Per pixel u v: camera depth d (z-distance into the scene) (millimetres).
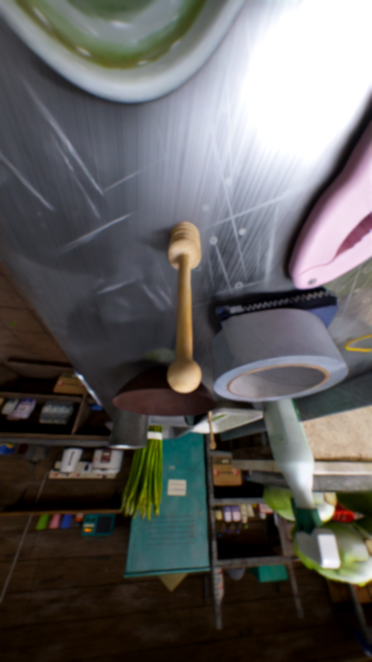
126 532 1641
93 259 140
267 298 168
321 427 554
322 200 99
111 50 61
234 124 83
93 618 1362
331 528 511
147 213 113
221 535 1752
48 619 1322
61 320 202
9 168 96
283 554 1661
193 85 74
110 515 1591
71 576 1448
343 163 93
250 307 164
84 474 1784
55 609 1350
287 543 1701
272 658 1415
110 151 91
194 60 57
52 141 88
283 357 123
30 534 1528
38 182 101
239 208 110
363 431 574
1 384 1864
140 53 61
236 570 1501
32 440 1518
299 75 72
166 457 1632
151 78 60
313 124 82
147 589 1484
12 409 1770
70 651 1269
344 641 1533
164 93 63
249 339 136
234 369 140
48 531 1556
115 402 305
